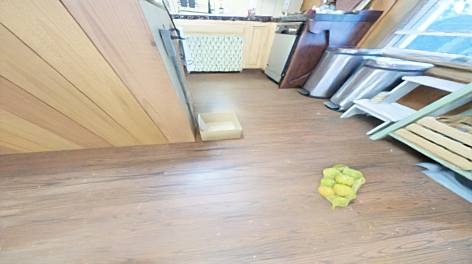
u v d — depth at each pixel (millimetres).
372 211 656
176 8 1994
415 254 533
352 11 1268
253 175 800
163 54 519
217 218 617
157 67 504
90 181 748
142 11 368
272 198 695
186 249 530
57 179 753
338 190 645
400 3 1142
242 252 527
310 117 1333
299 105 1535
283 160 895
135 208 644
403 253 535
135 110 679
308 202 683
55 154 894
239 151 951
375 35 1334
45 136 776
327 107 1511
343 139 1079
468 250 546
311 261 510
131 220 604
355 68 1320
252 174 805
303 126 1209
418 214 649
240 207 657
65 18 363
